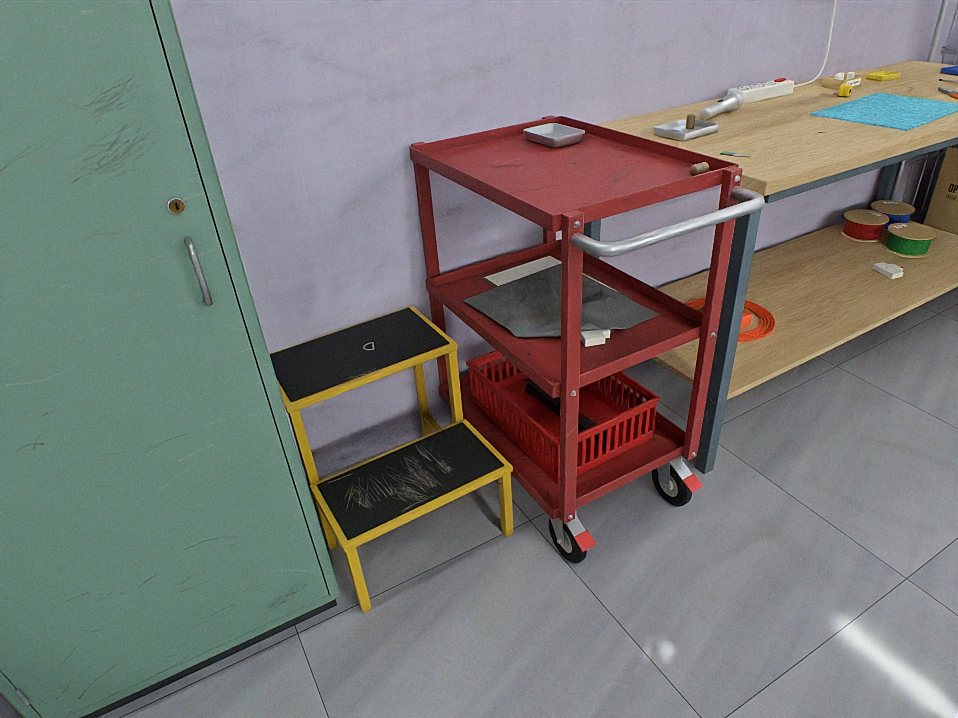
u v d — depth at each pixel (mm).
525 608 1360
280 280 1441
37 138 729
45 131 730
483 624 1334
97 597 1051
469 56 1419
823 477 1617
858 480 1598
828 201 2358
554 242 1730
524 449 1537
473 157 1386
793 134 1469
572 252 1010
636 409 1453
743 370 1635
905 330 2169
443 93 1429
